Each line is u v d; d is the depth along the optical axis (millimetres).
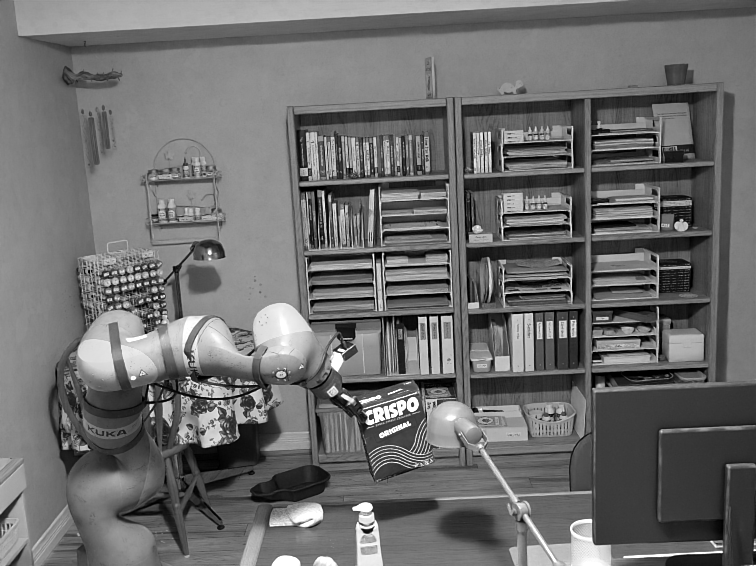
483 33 4120
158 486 2133
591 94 3849
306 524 2163
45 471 3621
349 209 4027
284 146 4246
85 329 4170
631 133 3947
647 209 4029
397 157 3978
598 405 1573
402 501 2289
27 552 3001
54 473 3713
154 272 4057
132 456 2022
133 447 2010
